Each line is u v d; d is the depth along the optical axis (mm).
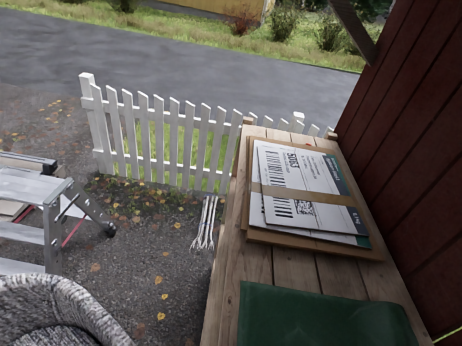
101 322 933
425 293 546
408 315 541
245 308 497
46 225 1271
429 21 686
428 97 639
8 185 1304
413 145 663
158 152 2237
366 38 892
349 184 838
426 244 566
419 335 511
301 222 646
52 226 1299
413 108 686
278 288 540
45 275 1002
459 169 520
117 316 1567
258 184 751
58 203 1310
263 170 796
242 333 462
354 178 925
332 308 524
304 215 667
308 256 620
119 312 1586
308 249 611
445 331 495
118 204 2258
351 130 1015
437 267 529
